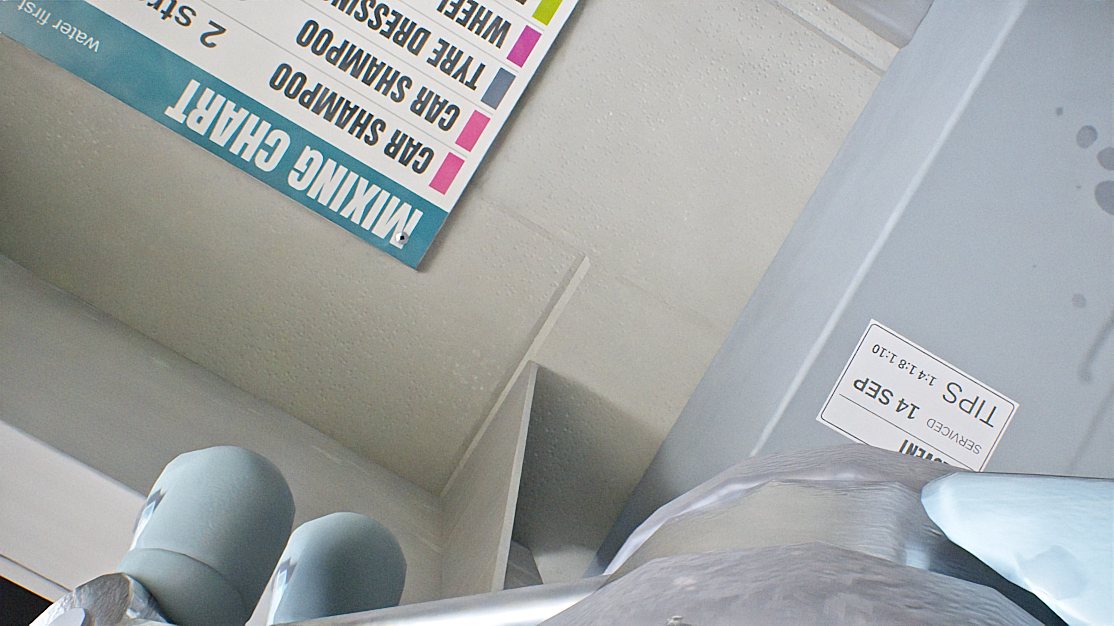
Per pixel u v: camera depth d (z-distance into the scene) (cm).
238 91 63.8
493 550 37.0
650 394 68.5
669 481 60.9
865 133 64.7
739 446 52.8
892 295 51.4
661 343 68.5
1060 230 52.6
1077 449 53.0
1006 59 52.0
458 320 66.8
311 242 65.4
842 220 58.7
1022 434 52.5
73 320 55.2
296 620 12.5
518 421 52.5
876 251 51.3
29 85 63.0
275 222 65.1
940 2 66.0
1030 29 52.1
